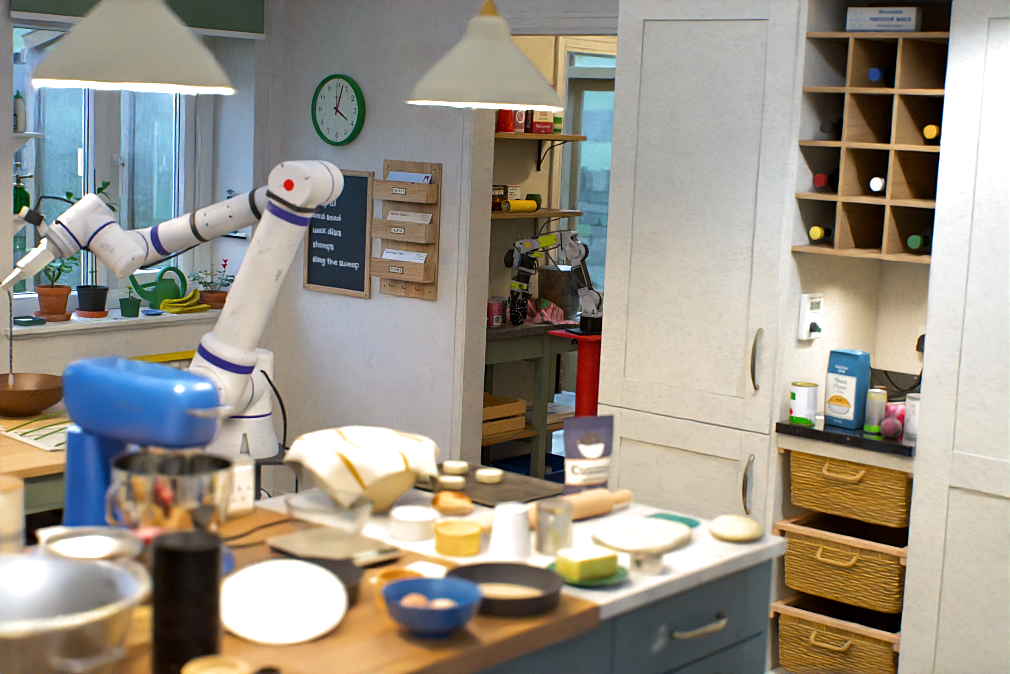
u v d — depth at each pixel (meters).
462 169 5.817
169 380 2.604
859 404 4.322
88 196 4.202
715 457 4.538
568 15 5.441
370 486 3.093
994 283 3.962
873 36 4.133
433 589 2.511
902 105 4.130
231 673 2.068
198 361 4.092
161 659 2.166
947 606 4.113
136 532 2.455
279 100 6.420
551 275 6.628
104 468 2.730
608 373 4.752
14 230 5.576
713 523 3.086
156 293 6.240
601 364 4.766
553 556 2.903
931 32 4.030
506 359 6.181
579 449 3.285
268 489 6.638
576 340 6.494
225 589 2.465
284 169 3.950
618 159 4.665
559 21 5.476
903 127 4.150
